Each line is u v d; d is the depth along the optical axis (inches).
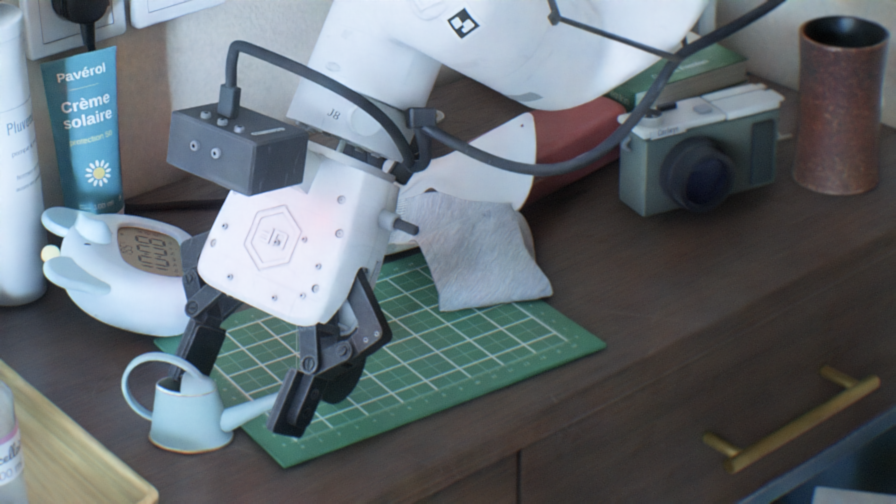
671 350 47.54
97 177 53.47
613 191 55.81
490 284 49.40
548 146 55.24
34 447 44.72
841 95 53.40
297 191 43.75
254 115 42.31
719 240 52.51
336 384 45.40
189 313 45.41
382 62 43.41
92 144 53.30
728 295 49.63
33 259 51.22
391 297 50.53
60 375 48.11
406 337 48.55
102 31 55.82
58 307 51.42
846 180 54.36
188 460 44.21
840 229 52.55
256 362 47.87
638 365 46.92
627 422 48.12
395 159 43.96
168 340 49.15
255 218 44.28
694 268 51.14
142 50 57.30
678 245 52.42
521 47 41.48
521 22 41.15
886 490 61.55
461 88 63.62
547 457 46.58
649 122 53.18
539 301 49.79
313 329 43.09
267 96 60.69
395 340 48.44
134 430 45.54
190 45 58.31
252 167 40.51
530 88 42.73
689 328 48.22
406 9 42.02
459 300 49.25
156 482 43.43
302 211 43.51
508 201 52.83
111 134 53.62
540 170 42.47
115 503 42.40
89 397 47.05
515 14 40.97
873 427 55.94
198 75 58.82
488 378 46.44
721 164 53.30
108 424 45.85
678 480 50.33
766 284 50.01
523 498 46.51
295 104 44.30
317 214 43.27
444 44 41.08
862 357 54.20
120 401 46.80
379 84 43.40
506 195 53.13
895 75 62.63
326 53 44.00
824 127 54.03
